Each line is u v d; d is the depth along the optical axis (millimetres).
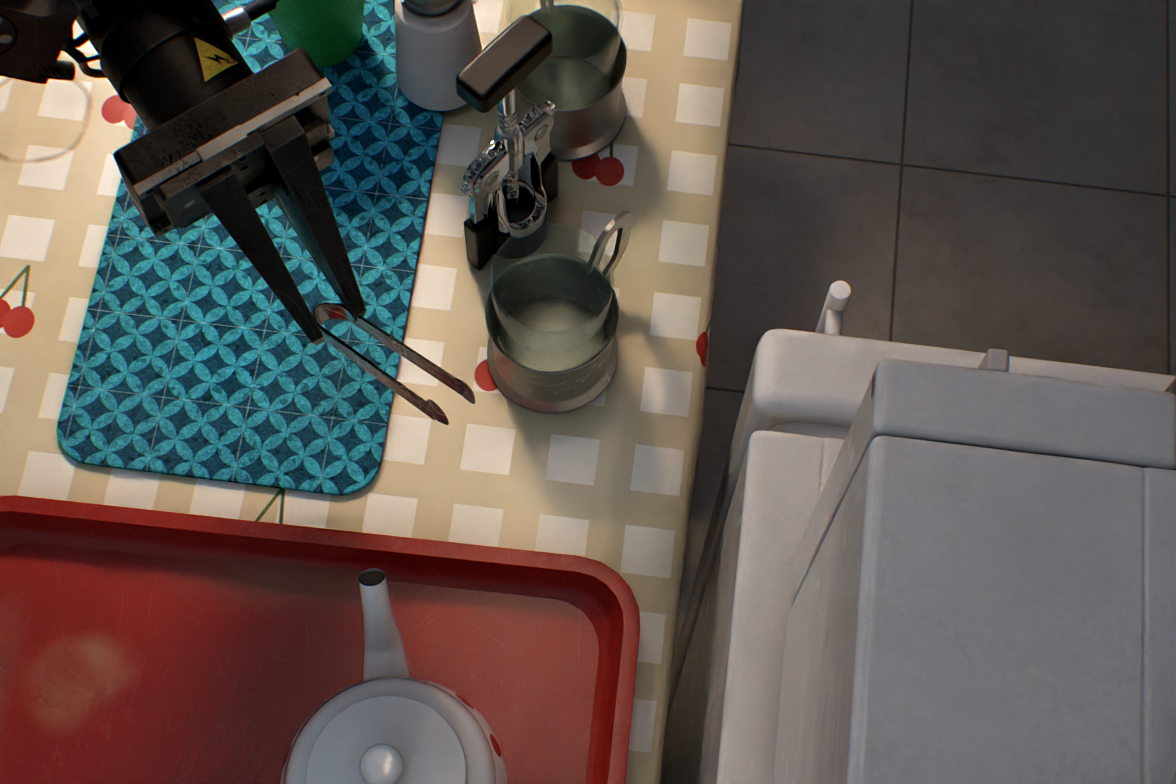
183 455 992
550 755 933
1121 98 1967
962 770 569
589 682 949
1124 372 917
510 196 1016
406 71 1052
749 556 868
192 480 990
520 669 951
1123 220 1907
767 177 1919
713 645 990
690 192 1068
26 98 1084
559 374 962
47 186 1060
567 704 944
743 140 1936
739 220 1898
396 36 1037
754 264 1878
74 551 971
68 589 963
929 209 1908
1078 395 623
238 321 1025
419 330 1029
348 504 987
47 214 1053
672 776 1315
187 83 777
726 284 1868
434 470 996
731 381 1825
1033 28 2000
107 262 1038
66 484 988
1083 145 1942
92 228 1050
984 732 574
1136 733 575
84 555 970
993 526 601
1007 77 1974
